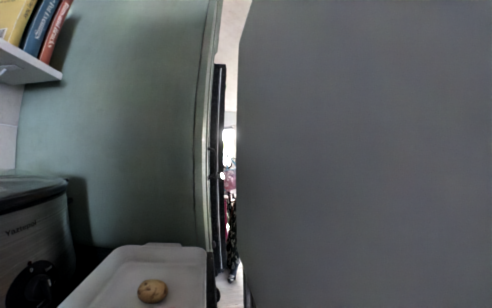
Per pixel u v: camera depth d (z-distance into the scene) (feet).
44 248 0.390
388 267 0.181
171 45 1.165
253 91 1.061
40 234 0.387
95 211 0.951
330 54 0.335
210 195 4.156
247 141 1.215
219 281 3.805
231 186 7.757
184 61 1.192
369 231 0.232
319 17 0.353
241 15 4.258
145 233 1.054
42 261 0.362
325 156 0.373
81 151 0.944
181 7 1.189
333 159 0.345
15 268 0.255
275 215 0.665
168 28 1.158
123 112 1.055
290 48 0.532
